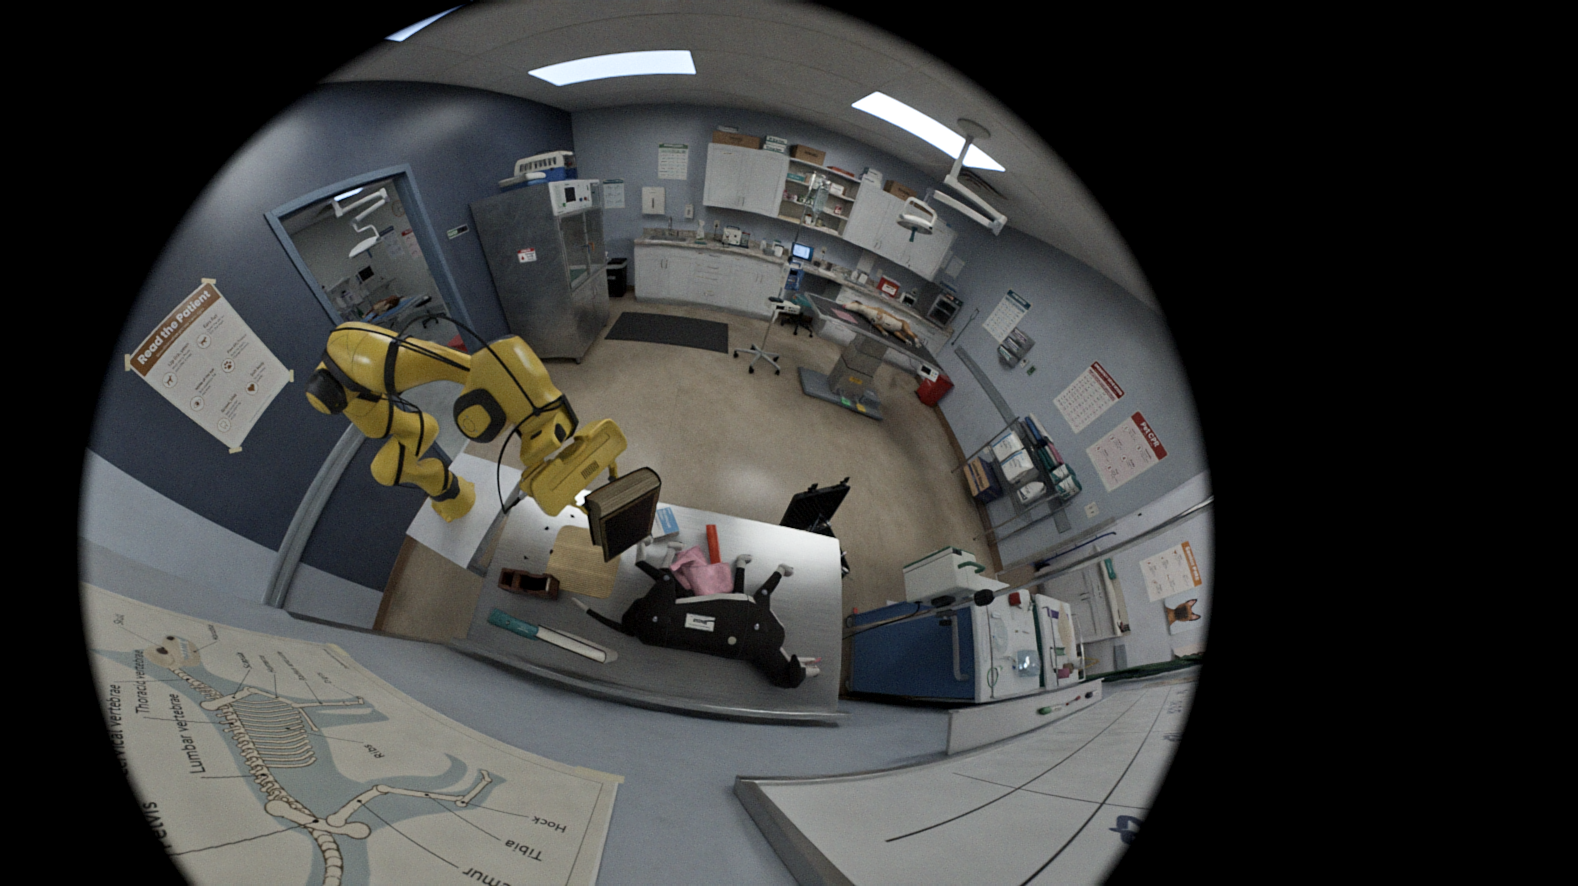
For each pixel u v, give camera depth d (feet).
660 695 2.006
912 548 5.642
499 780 0.528
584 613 2.359
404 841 0.214
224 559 1.405
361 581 4.186
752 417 7.145
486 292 5.336
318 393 0.881
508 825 0.370
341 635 1.031
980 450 5.438
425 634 4.841
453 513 2.888
